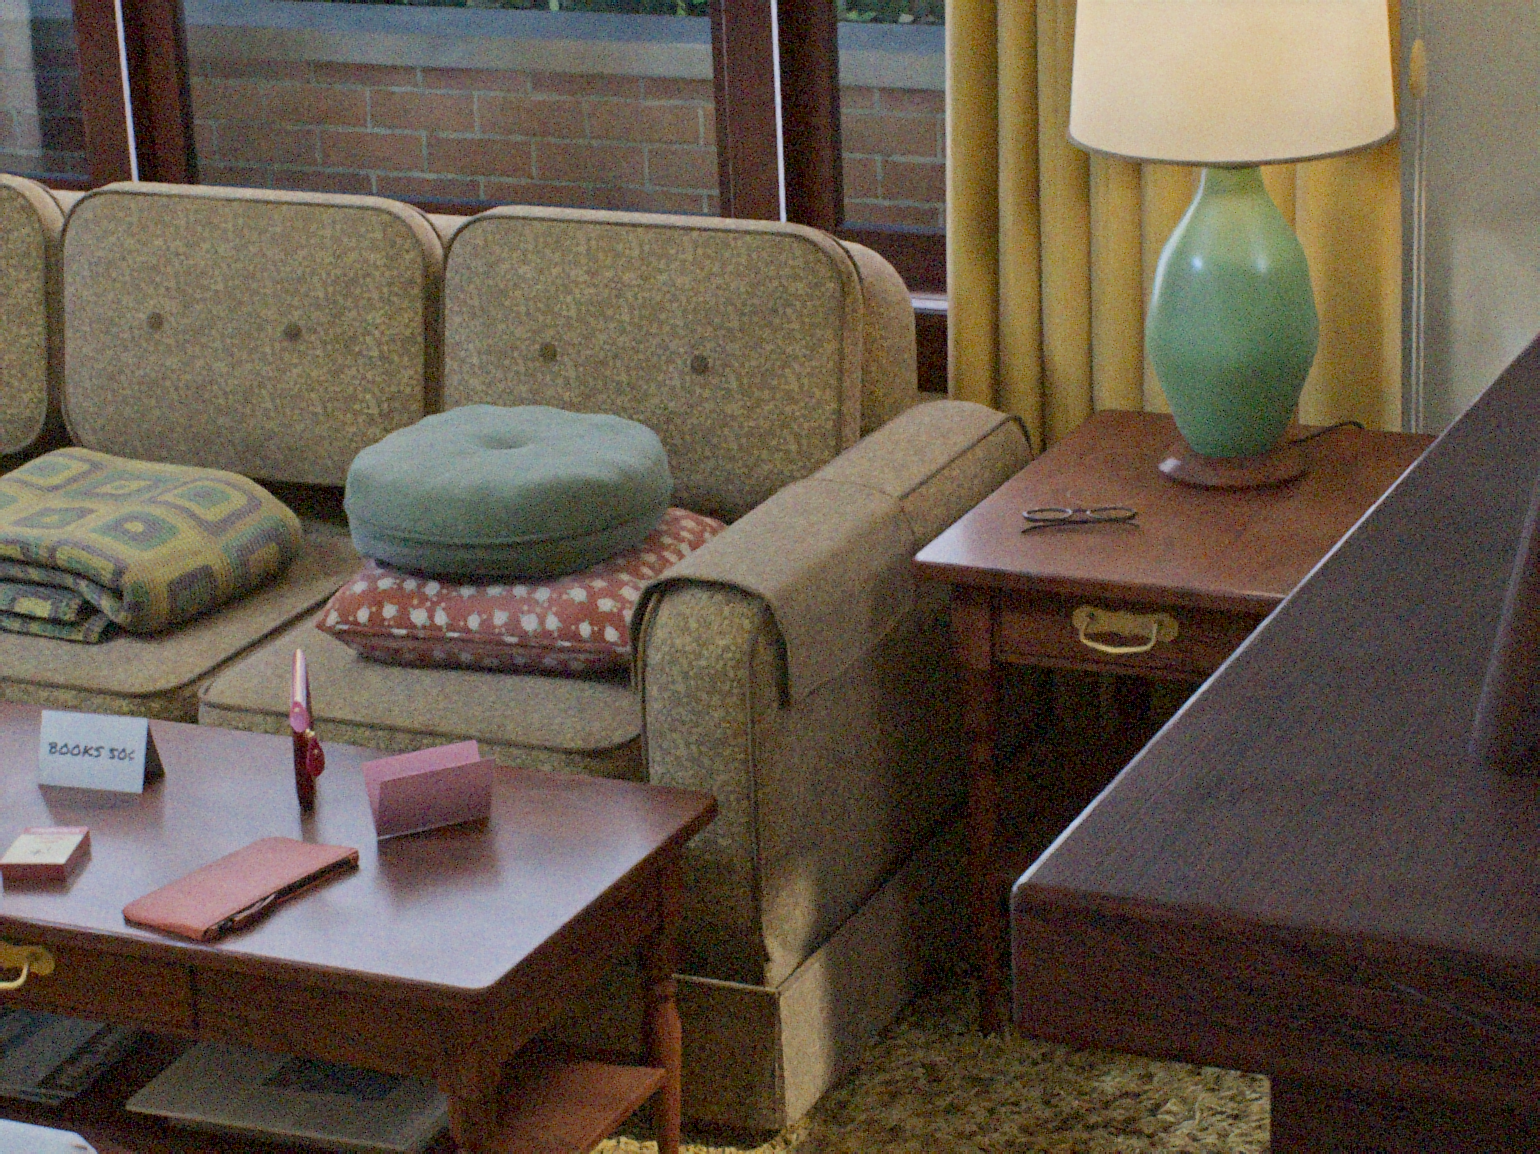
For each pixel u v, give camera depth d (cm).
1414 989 124.3
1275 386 408.9
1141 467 422.4
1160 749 141.1
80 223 473.4
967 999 425.5
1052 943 129.6
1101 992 129.4
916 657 414.3
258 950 343.5
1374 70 395.9
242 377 463.5
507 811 373.0
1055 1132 394.4
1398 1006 124.8
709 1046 391.8
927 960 424.8
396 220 455.4
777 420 435.6
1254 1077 406.0
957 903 430.2
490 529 399.6
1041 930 129.6
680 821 368.5
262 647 428.2
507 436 418.2
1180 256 407.7
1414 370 437.8
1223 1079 404.6
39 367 479.9
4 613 428.6
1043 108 445.0
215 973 350.4
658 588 386.4
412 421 457.9
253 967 342.9
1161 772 138.9
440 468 406.9
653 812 371.0
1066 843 132.9
